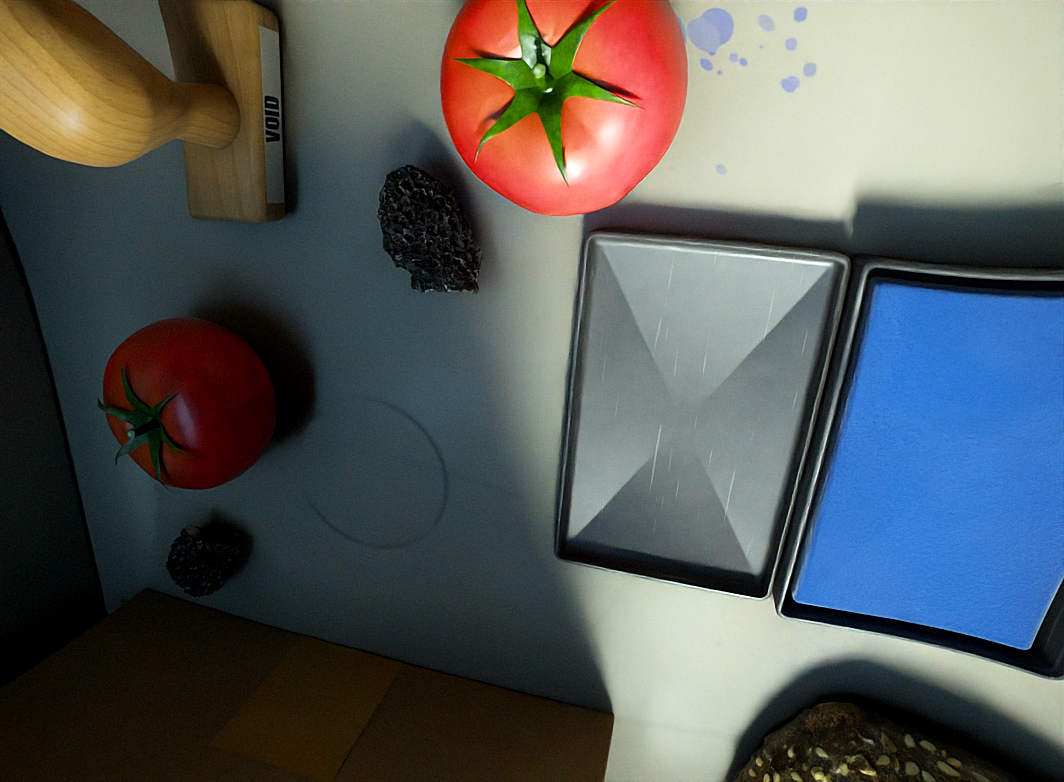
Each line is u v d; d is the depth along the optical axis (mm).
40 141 131
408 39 172
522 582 224
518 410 201
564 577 218
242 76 170
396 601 242
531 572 221
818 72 150
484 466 212
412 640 246
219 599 268
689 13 153
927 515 165
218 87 171
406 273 196
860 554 174
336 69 180
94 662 237
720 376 178
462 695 237
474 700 235
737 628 208
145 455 191
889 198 155
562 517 201
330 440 224
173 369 179
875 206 157
